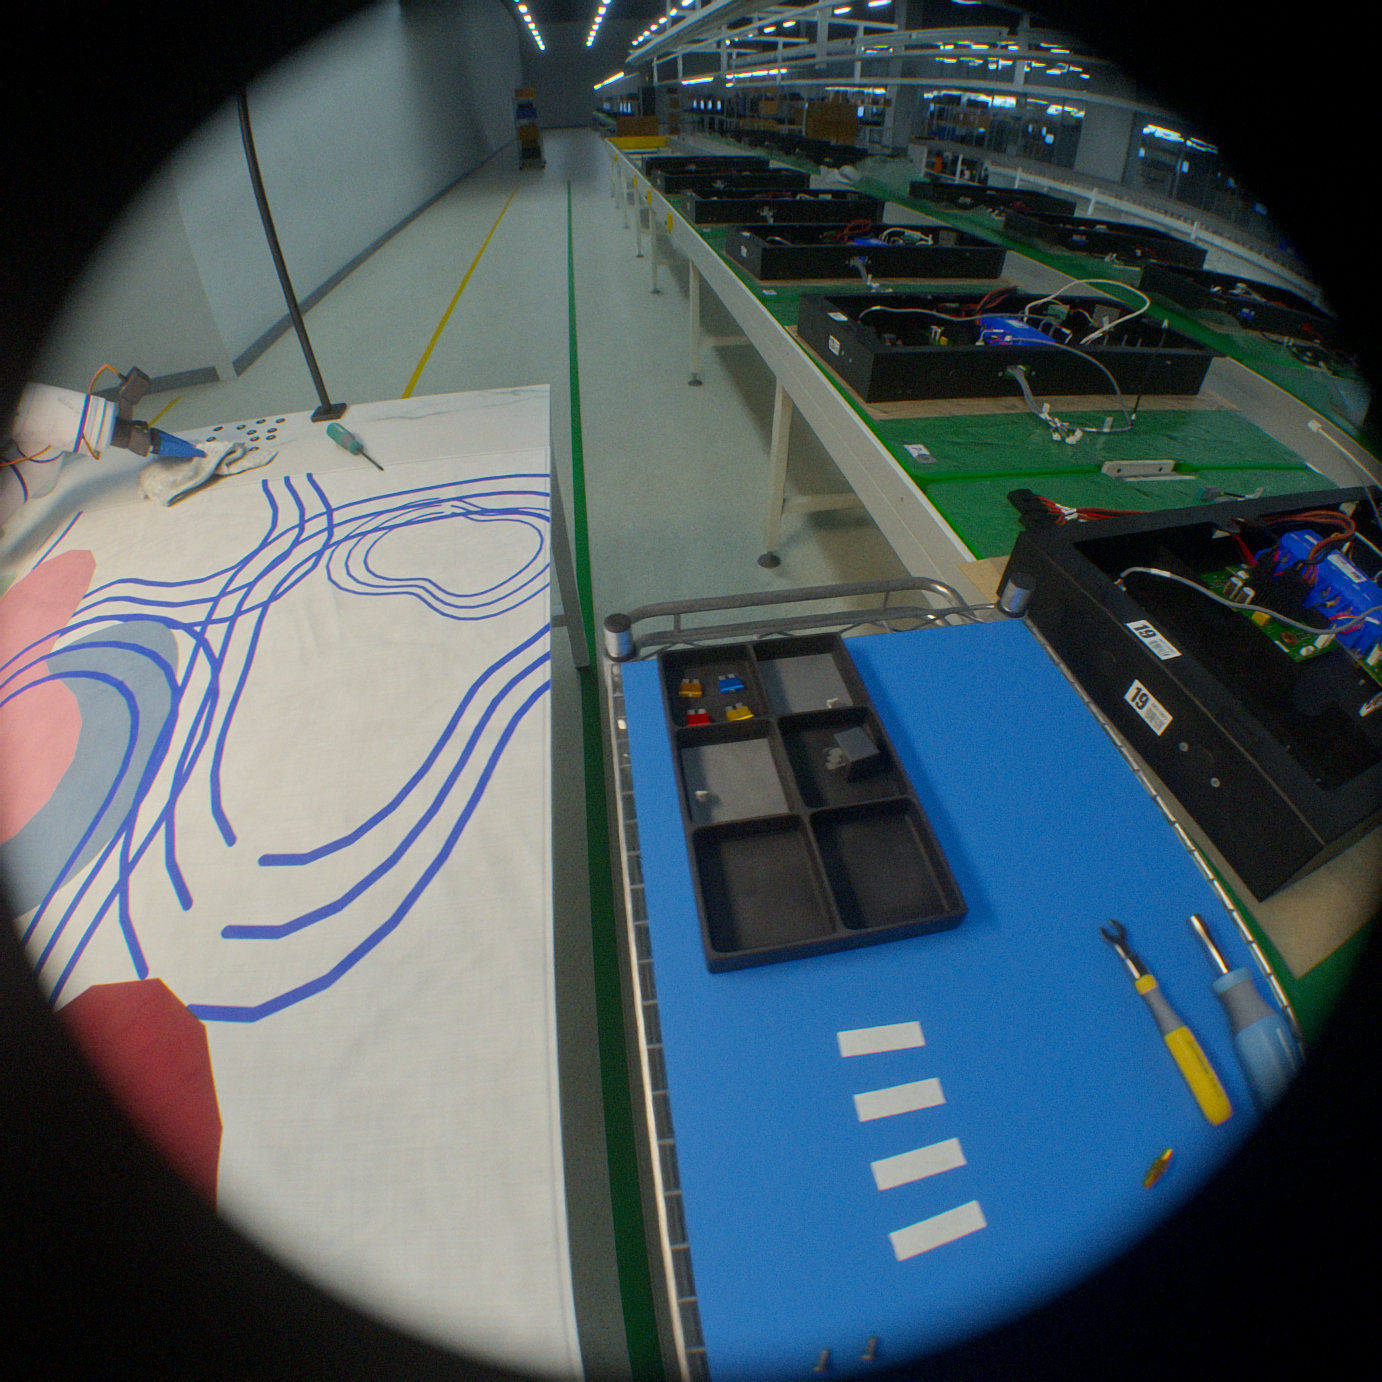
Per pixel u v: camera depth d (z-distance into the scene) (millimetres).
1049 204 3370
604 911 1332
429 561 859
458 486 1006
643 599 2081
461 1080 418
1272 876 484
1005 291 1435
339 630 758
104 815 562
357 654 728
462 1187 370
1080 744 513
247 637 751
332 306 4892
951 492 1006
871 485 1178
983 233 2824
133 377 897
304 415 1242
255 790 590
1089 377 1290
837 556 2252
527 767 613
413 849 549
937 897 417
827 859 438
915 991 377
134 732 639
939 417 1216
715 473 2688
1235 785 515
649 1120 331
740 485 2614
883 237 2246
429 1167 378
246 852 542
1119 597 651
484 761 619
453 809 579
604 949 1274
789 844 447
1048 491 1015
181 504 996
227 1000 447
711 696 548
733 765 495
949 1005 370
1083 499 999
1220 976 356
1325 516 797
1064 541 726
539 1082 419
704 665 574
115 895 503
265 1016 441
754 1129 325
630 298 4684
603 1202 959
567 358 3723
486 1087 416
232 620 774
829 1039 359
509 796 590
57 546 922
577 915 1325
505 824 568
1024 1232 281
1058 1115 322
